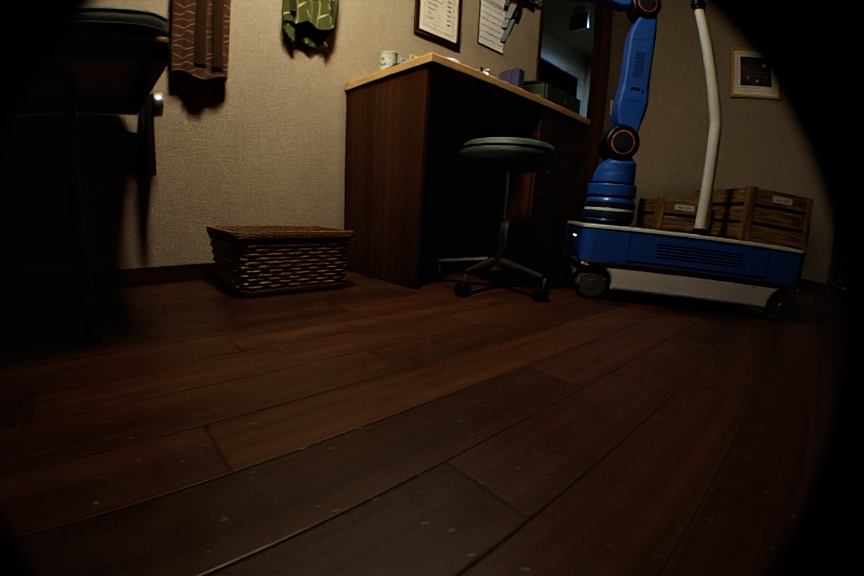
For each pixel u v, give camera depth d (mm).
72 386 579
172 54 1127
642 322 1150
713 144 1205
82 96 951
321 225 1685
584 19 3576
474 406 602
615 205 1525
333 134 1611
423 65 1241
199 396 585
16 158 956
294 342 835
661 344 949
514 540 353
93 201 1146
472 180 1975
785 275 1215
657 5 1317
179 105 1229
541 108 1632
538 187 1748
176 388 604
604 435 535
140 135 1166
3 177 959
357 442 496
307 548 334
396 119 1383
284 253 1213
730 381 733
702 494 411
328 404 586
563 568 322
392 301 1241
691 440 523
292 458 457
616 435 536
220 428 507
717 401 645
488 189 1909
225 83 1299
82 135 1060
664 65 2833
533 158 1258
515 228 1825
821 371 798
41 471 384
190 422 514
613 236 1355
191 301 1120
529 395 648
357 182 1624
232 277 1197
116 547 309
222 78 1253
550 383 698
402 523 370
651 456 486
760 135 2420
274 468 437
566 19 3908
